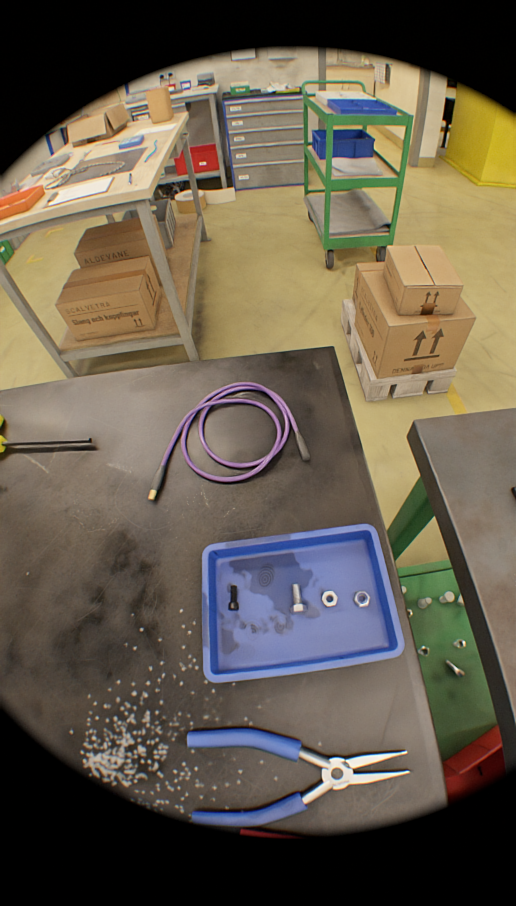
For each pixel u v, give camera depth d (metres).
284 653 0.286
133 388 0.466
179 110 2.403
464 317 1.270
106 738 0.249
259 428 0.422
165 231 1.963
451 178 3.242
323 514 0.358
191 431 0.423
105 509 0.368
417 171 3.344
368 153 2.008
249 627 0.298
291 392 0.453
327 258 2.176
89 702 0.265
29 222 1.022
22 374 1.794
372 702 0.265
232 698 0.270
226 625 0.300
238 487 0.378
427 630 0.895
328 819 0.215
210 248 2.450
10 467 0.401
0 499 0.377
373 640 0.289
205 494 0.375
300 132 2.722
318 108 1.622
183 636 0.297
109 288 1.444
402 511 0.576
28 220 1.016
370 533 0.322
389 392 1.624
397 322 1.257
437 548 1.214
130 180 1.057
